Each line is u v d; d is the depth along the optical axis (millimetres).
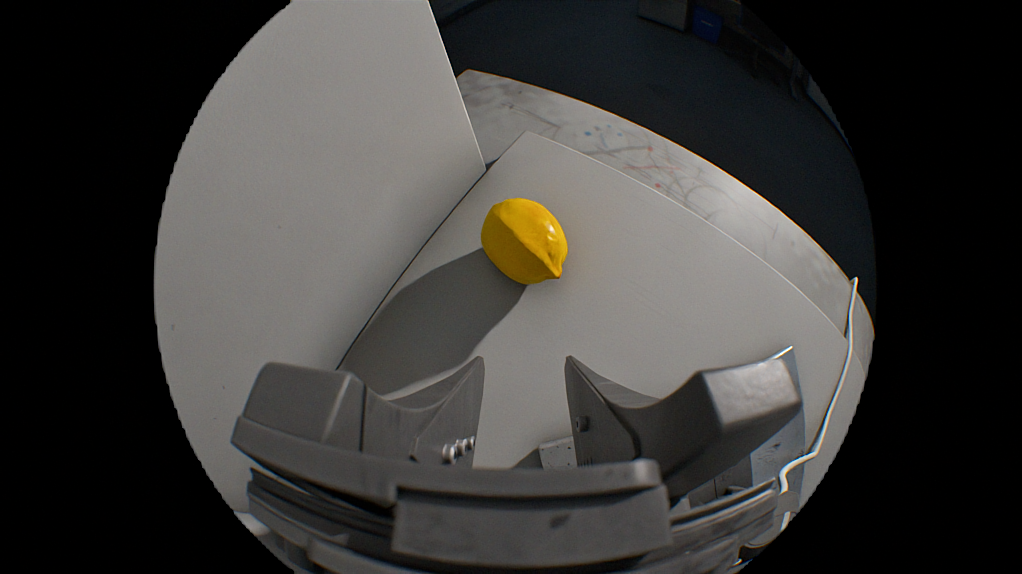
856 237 1008
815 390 173
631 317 223
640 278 231
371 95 139
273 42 67
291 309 169
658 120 1394
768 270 216
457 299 245
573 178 267
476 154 254
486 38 1860
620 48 1654
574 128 317
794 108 1372
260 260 132
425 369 230
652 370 208
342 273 197
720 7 1425
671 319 218
